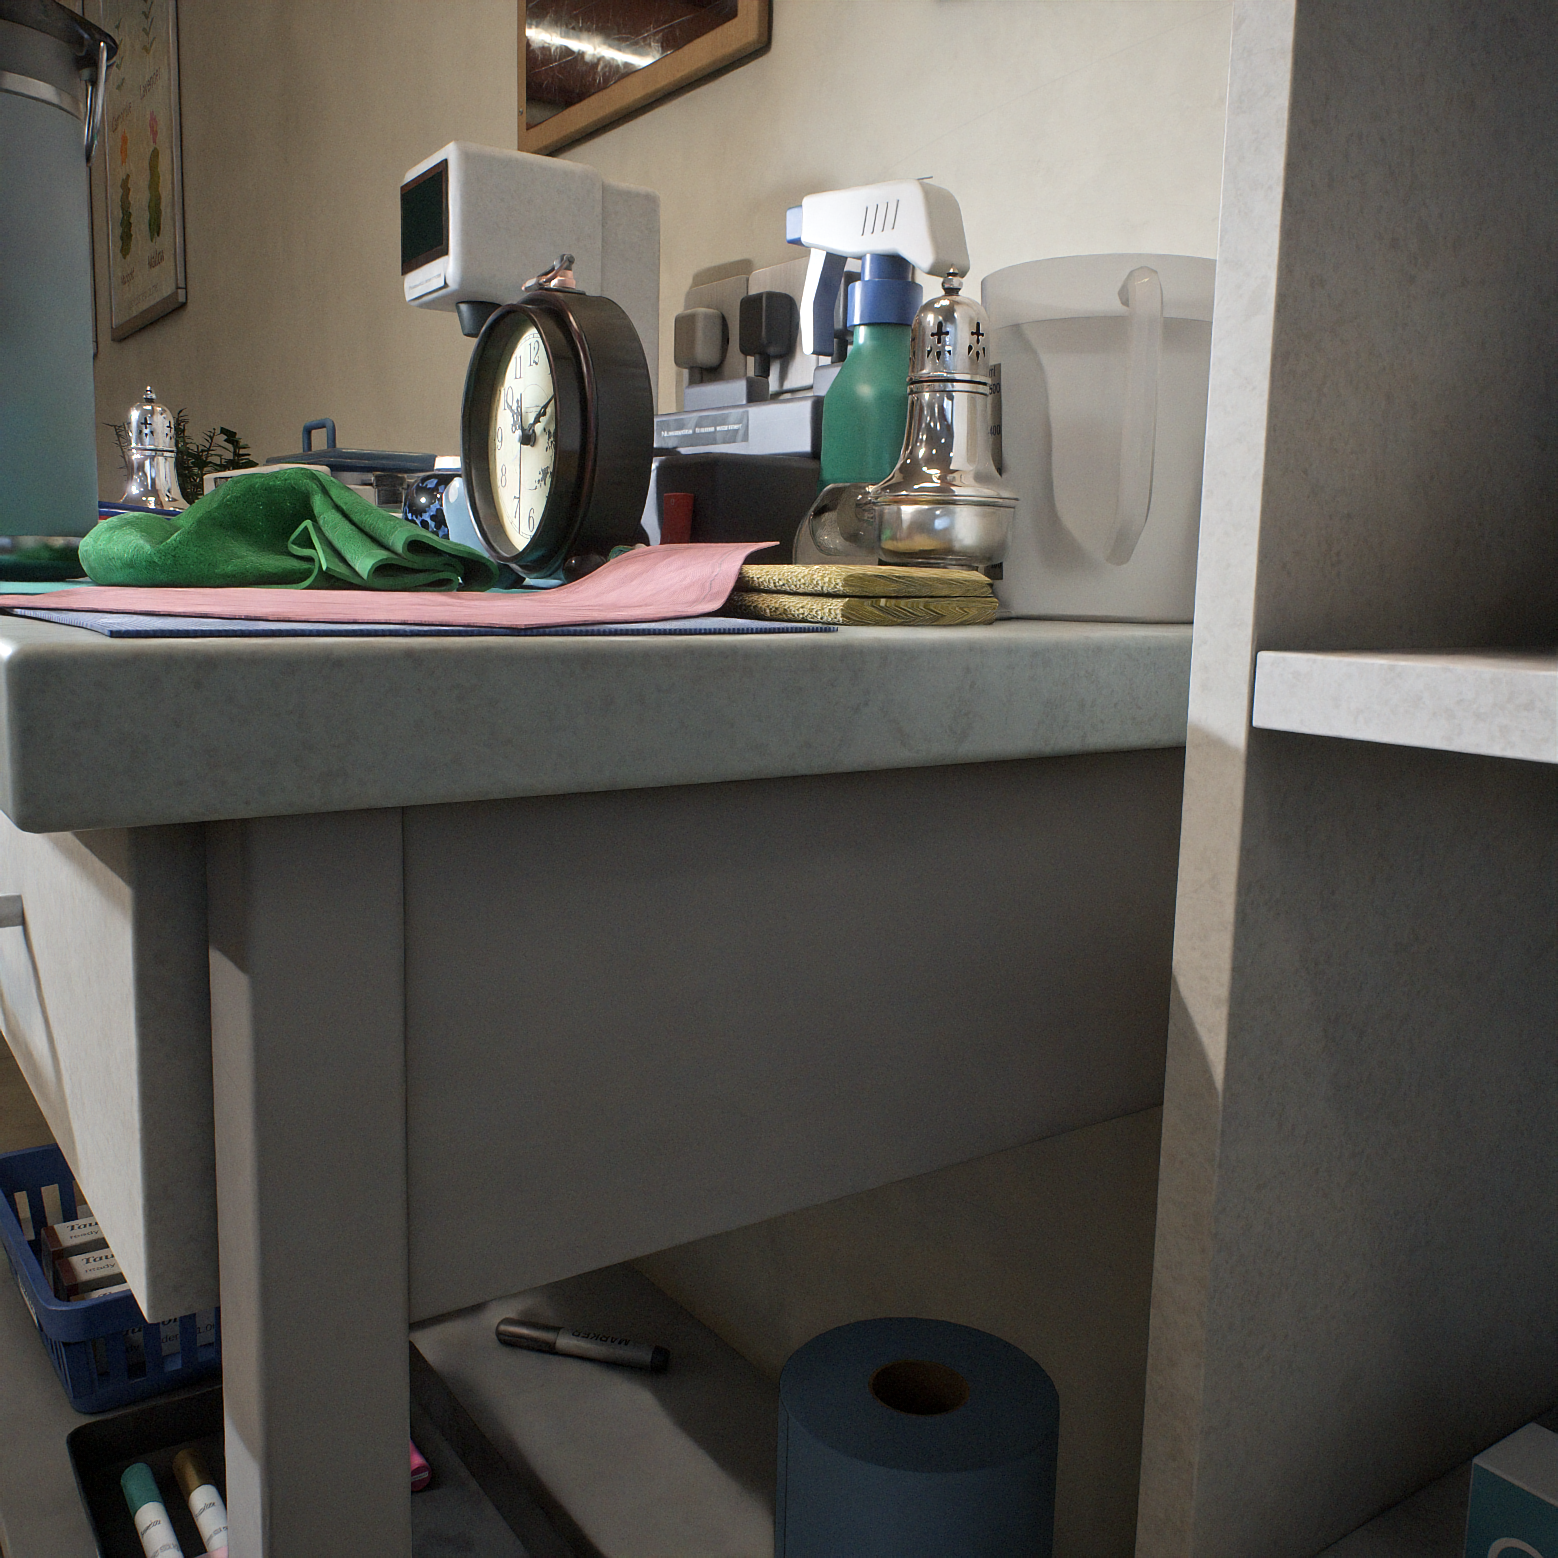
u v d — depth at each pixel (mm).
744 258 1022
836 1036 406
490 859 337
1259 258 326
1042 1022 454
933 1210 915
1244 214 329
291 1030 309
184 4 2208
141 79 2419
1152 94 721
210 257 2175
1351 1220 390
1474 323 369
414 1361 996
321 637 293
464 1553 839
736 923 381
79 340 631
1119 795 462
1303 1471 392
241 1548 338
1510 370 382
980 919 433
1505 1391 455
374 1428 332
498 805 337
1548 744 280
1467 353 369
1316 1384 390
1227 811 343
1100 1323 802
